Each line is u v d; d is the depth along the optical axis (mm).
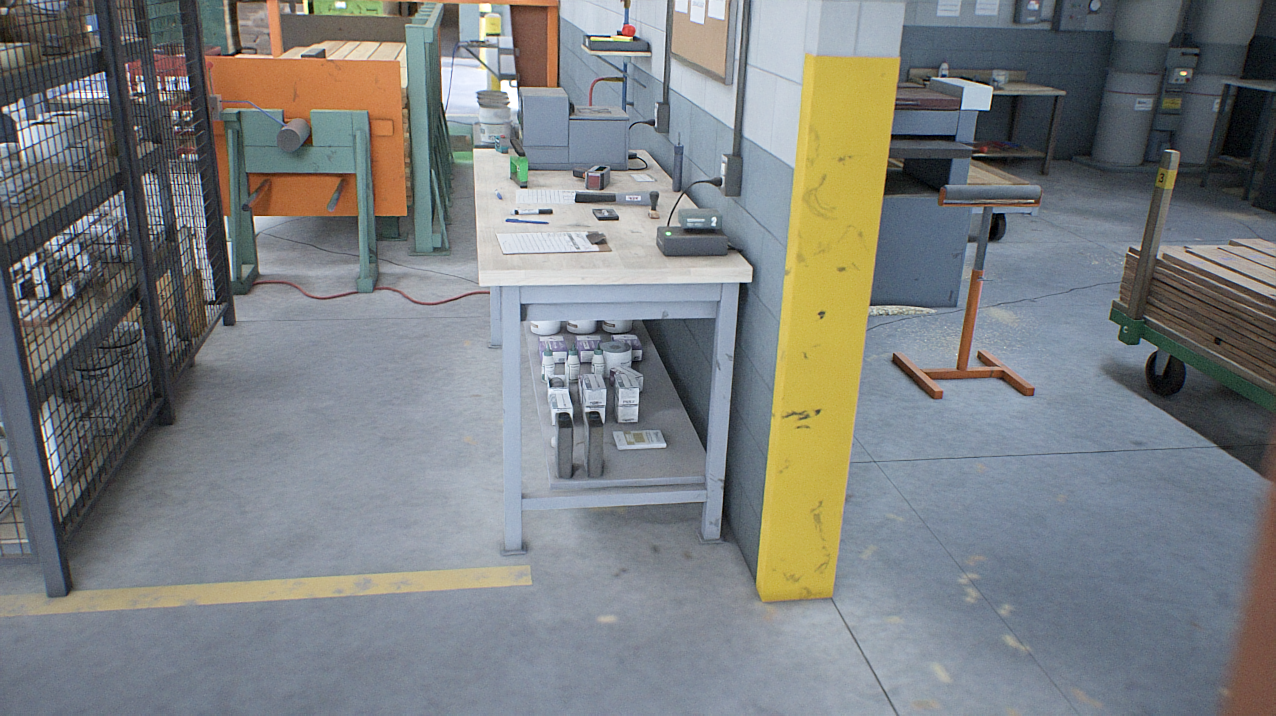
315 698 2436
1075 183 8813
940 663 2641
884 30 2329
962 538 3227
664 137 4157
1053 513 3398
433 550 3056
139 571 2901
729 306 2876
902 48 9239
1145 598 2951
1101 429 4042
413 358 4491
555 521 3238
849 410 2683
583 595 2868
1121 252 6655
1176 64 9305
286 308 5053
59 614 2704
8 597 2765
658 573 2984
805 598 2888
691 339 3738
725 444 3040
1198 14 9273
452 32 22911
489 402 4079
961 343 4441
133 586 2833
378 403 4033
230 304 4756
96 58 3278
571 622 2749
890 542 3190
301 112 5352
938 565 3076
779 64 2603
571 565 3007
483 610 2786
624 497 3058
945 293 5407
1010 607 2885
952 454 3786
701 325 3568
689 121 3679
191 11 4252
